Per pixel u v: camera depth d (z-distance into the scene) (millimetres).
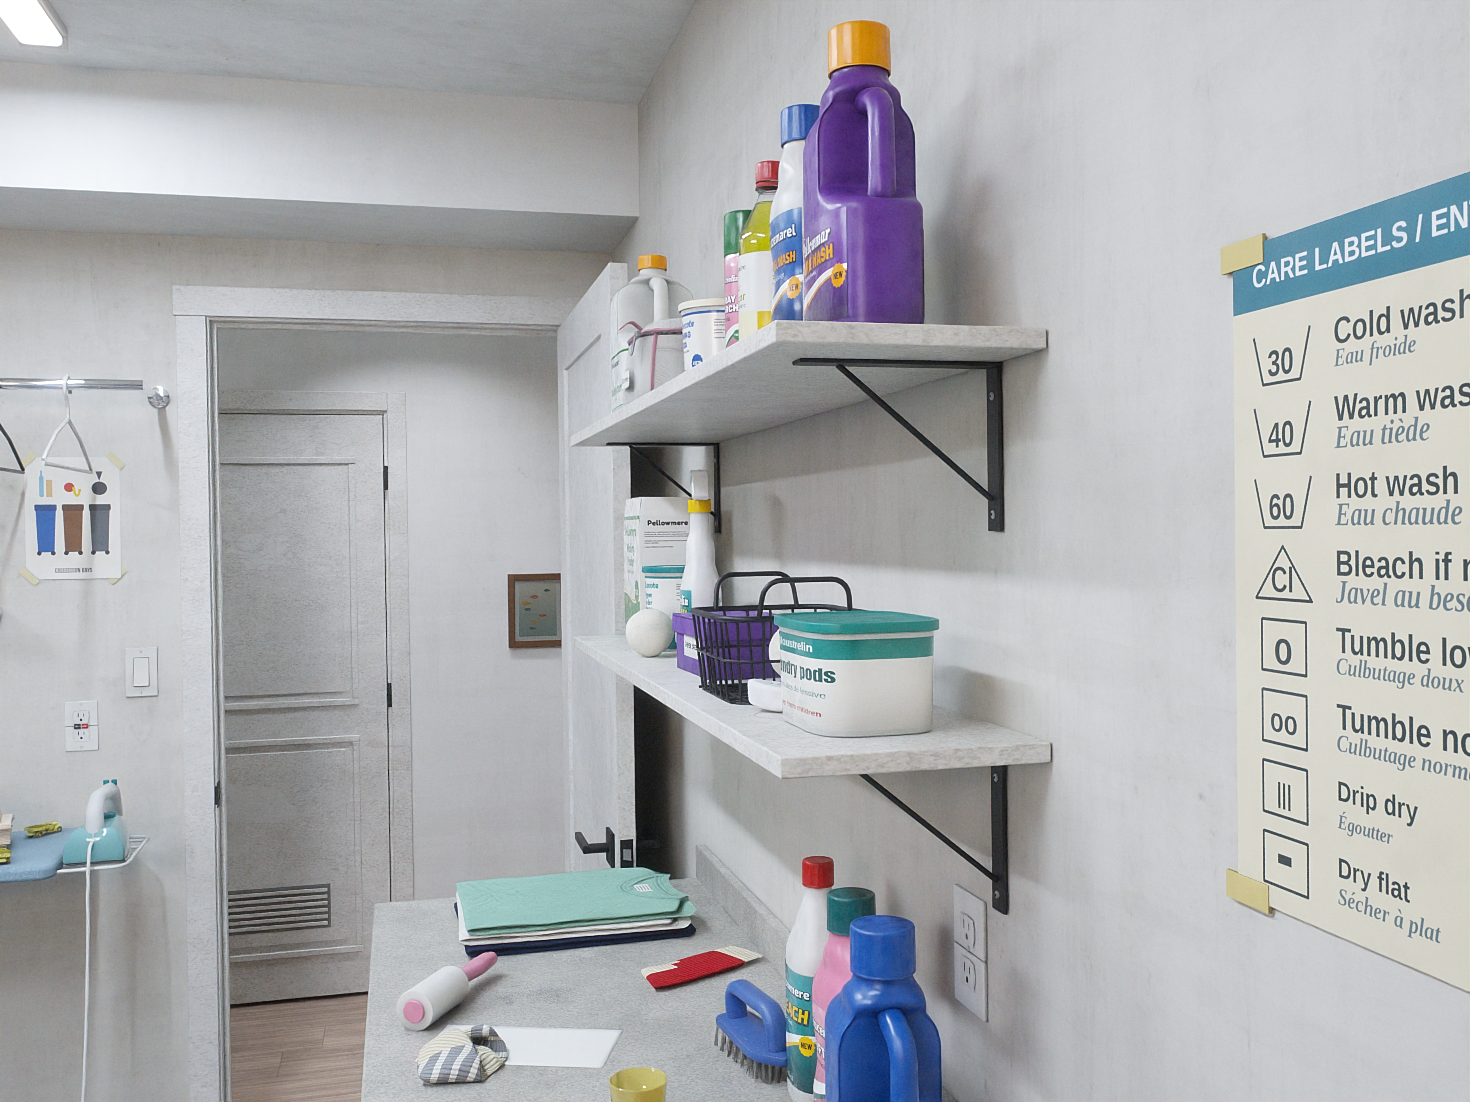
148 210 2866
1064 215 1090
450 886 4471
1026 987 1179
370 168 2832
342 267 3201
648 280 2165
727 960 1919
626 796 2514
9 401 3020
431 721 4451
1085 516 1064
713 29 2266
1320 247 783
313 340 4346
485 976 1892
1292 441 811
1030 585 1159
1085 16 1052
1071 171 1077
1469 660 679
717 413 1697
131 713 3090
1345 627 768
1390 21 731
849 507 1621
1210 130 893
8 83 2654
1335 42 774
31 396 3031
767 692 1314
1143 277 976
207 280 3125
